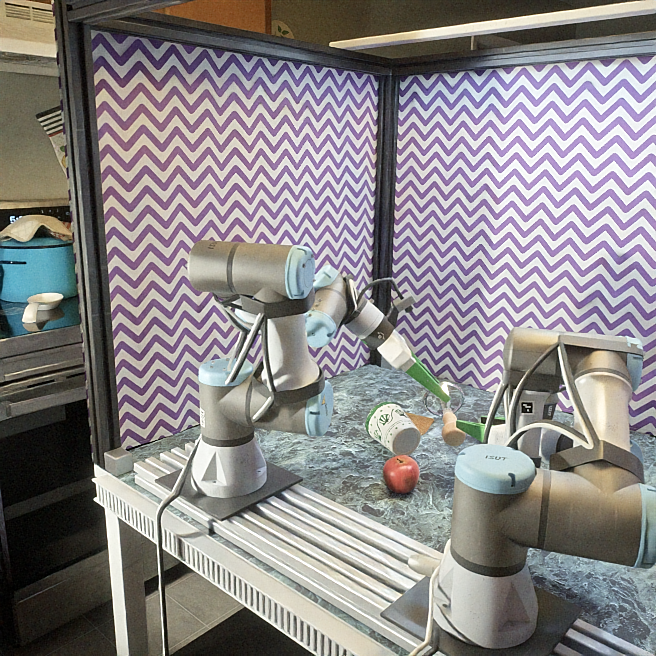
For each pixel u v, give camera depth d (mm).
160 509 1009
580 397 828
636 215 1365
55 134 2213
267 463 1170
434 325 1762
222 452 1049
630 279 1396
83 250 1132
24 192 2187
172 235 1303
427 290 1757
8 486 1619
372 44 1444
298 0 2917
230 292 918
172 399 1375
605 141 1380
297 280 867
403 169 1734
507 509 712
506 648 738
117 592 1316
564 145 1438
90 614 1953
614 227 1403
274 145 1463
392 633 804
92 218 1133
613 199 1394
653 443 1386
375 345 1172
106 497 1183
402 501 1138
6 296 1919
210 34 1243
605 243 1422
